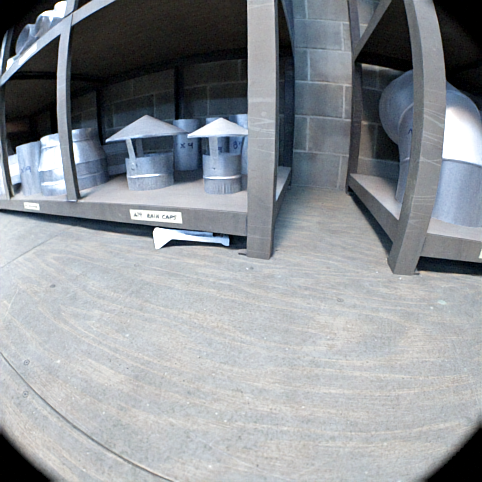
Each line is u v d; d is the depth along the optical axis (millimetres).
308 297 374
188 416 192
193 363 257
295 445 160
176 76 1032
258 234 472
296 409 198
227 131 502
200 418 191
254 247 486
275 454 153
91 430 155
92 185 768
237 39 781
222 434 175
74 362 232
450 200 414
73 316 310
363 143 1001
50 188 680
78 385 202
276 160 431
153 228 651
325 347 275
